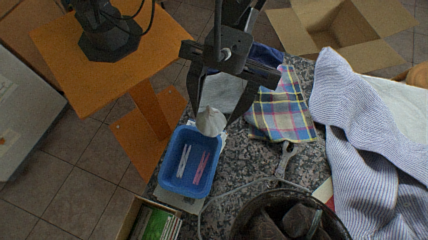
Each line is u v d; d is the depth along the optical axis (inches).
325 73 23.95
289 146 22.26
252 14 11.82
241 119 23.65
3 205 53.96
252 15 11.88
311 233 14.59
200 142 22.22
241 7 11.27
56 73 27.94
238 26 12.08
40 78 52.83
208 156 21.36
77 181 55.97
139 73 27.65
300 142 22.33
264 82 12.61
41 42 30.26
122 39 28.55
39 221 52.20
